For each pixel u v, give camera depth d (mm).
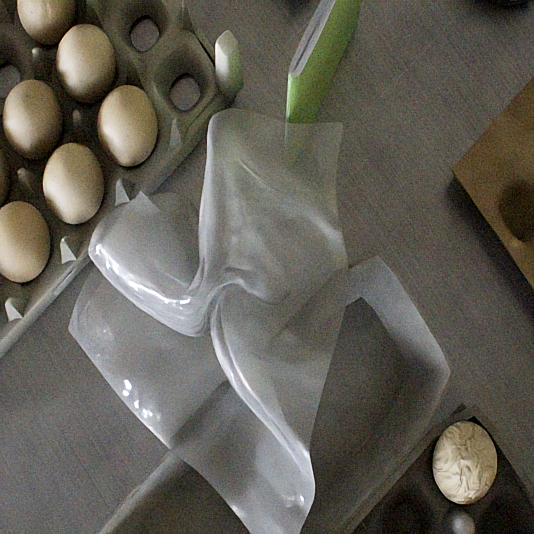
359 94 681
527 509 605
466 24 691
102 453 634
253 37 688
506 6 694
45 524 625
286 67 684
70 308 651
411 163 671
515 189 658
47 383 642
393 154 672
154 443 635
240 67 630
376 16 692
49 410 639
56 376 643
